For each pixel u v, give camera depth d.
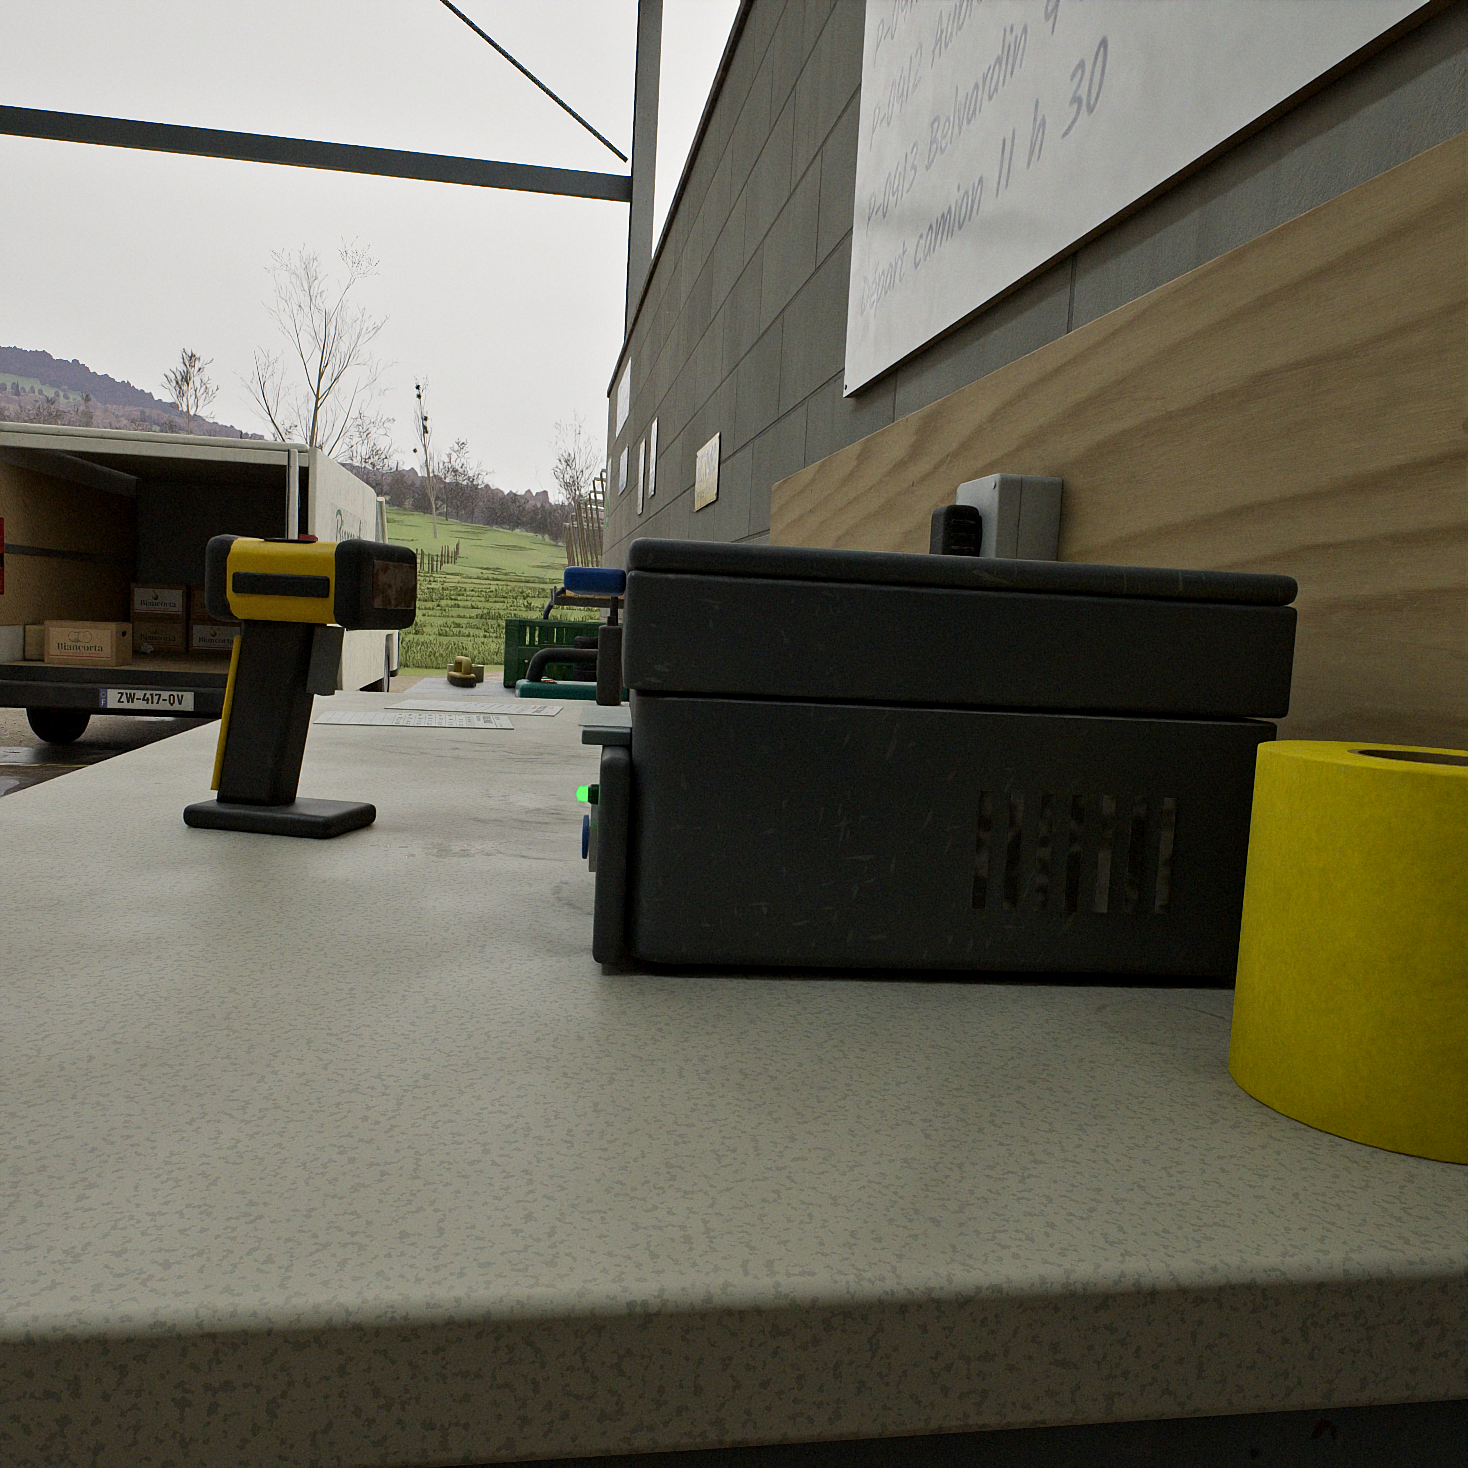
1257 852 0.363
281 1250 0.248
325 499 7.496
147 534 9.443
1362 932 0.327
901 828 0.450
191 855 0.613
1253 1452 0.289
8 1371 0.219
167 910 0.506
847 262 1.755
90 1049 0.350
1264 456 0.593
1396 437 0.502
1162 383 0.693
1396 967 0.323
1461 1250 0.274
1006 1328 0.252
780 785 0.444
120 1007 0.387
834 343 1.815
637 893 0.446
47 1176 0.274
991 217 1.148
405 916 0.516
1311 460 0.557
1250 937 0.365
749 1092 0.344
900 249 1.439
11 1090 0.319
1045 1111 0.341
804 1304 0.244
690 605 0.434
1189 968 0.467
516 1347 0.235
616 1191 0.281
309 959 0.448
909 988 0.451
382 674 10.709
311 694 0.703
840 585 0.439
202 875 0.572
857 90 1.733
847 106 1.788
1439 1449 0.297
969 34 1.227
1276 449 0.583
